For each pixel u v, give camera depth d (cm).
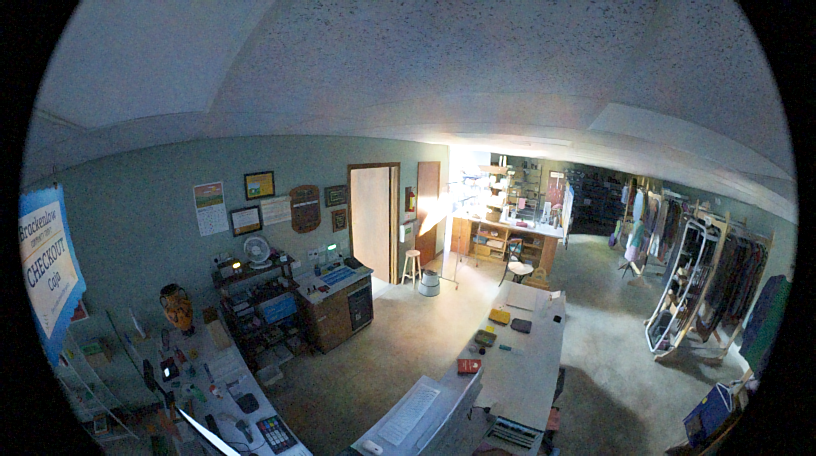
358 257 427.9
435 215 463.8
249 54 28.4
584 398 136.7
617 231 485.4
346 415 151.2
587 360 186.2
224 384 84.2
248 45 25.1
